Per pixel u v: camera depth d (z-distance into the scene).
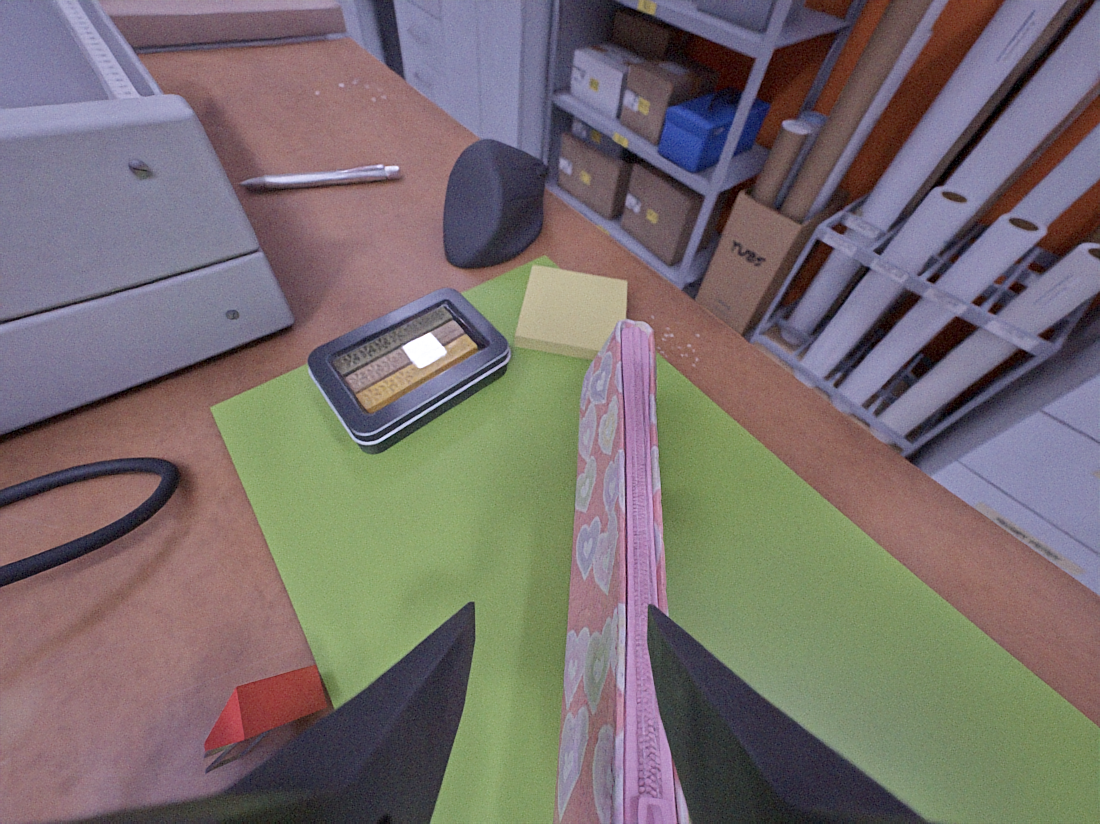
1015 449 0.985
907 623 0.219
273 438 0.248
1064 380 0.952
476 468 0.248
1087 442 0.899
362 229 0.373
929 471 1.176
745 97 1.228
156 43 0.537
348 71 0.567
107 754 0.170
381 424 0.235
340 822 0.058
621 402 0.201
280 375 0.277
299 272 0.335
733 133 1.293
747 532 0.239
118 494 0.225
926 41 1.188
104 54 0.311
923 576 0.235
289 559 0.211
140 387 0.263
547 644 0.199
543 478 0.248
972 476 1.068
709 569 0.225
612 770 0.126
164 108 0.197
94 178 0.194
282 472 0.237
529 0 1.559
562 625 0.204
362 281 0.335
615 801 0.121
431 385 0.253
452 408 0.271
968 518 0.258
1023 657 0.217
